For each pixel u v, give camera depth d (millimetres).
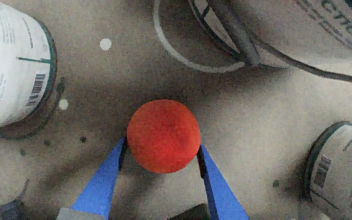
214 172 161
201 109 209
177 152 160
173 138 158
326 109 217
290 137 217
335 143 190
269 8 94
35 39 157
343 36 72
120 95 204
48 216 213
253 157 217
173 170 170
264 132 215
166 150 158
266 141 216
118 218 216
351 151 163
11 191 208
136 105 206
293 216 228
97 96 203
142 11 198
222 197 137
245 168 218
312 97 214
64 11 193
